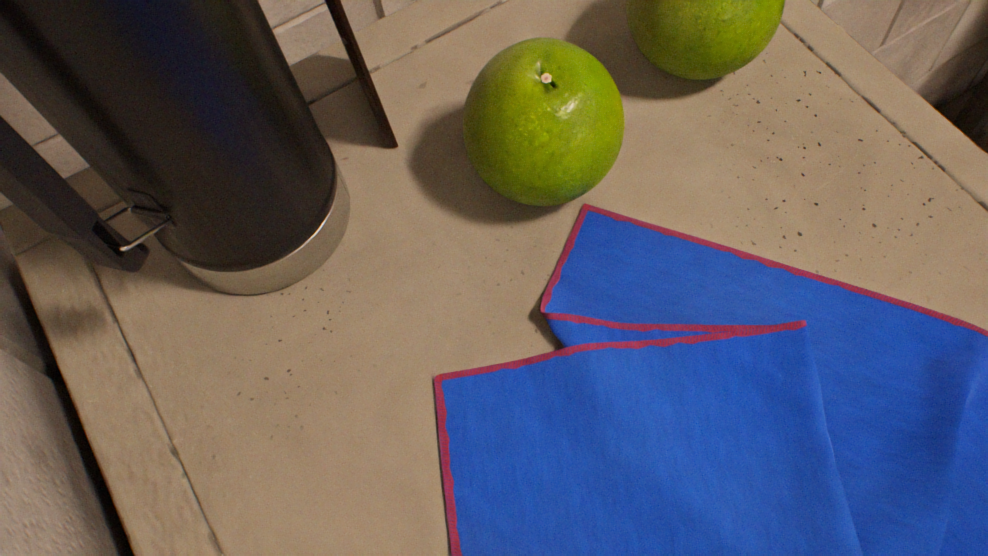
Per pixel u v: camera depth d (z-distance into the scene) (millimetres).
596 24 515
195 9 296
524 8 525
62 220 310
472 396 412
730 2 426
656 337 418
